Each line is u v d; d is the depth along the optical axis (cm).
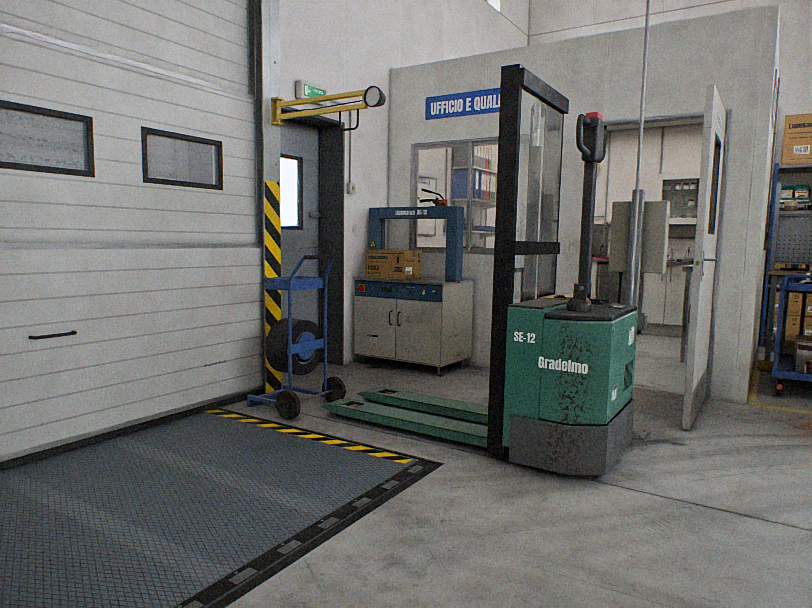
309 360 384.2
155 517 232.9
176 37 350.1
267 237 402.4
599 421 271.7
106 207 315.1
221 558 204.0
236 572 195.4
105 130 311.6
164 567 197.9
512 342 283.7
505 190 283.6
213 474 275.8
